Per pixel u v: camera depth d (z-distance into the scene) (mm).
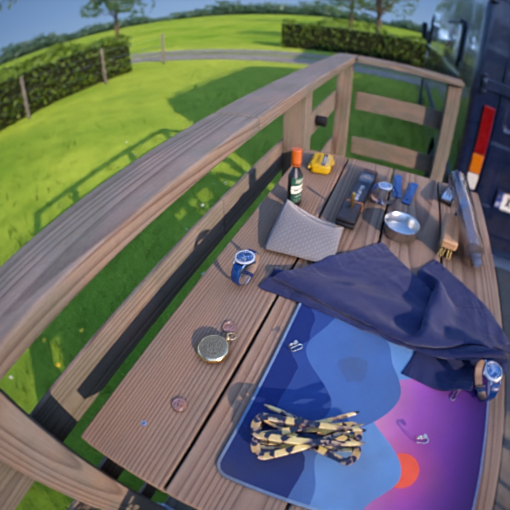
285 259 603
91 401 484
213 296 540
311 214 707
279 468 331
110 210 368
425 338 421
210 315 510
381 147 1707
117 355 532
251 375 432
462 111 1512
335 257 587
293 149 657
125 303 528
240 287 554
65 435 429
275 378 424
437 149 1499
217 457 345
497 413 346
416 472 307
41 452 299
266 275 574
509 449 899
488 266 574
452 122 1375
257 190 931
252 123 576
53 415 401
